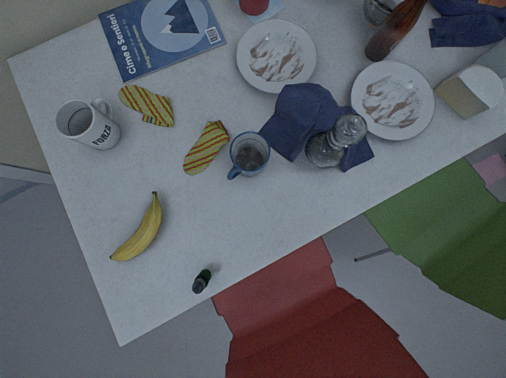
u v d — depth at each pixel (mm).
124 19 556
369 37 552
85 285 1172
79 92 534
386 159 507
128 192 498
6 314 1154
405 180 500
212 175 503
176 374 1110
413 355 1118
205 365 1115
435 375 1105
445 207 782
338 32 554
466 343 1125
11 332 1141
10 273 1183
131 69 536
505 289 546
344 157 469
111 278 472
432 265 712
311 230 485
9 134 783
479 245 687
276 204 493
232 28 557
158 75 539
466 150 509
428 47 547
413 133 496
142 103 525
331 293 703
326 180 500
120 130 519
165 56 541
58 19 546
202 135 508
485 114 521
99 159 510
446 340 1127
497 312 512
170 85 535
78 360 1121
